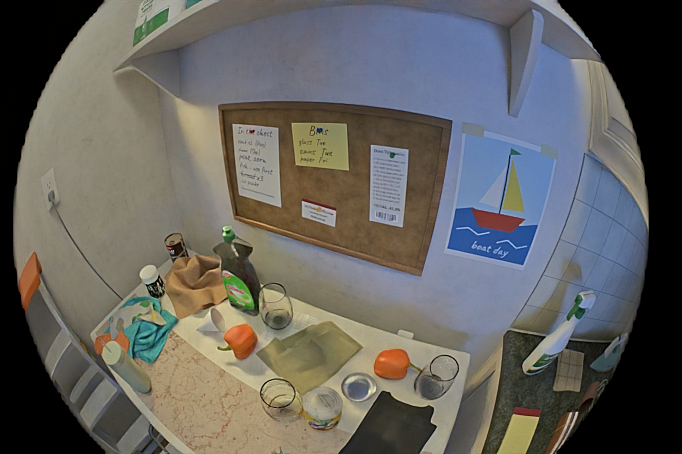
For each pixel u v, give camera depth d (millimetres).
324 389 446
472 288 575
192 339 623
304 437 424
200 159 774
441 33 339
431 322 687
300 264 798
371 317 782
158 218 893
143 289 755
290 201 679
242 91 581
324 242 697
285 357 585
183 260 829
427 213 531
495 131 391
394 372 520
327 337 644
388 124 475
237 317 707
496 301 557
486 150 416
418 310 686
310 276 806
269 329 679
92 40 290
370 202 578
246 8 339
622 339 200
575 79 227
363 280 718
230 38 508
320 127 539
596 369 290
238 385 525
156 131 773
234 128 638
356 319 818
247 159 671
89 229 585
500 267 513
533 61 206
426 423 430
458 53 347
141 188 783
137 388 403
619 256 286
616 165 171
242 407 475
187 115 705
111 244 691
